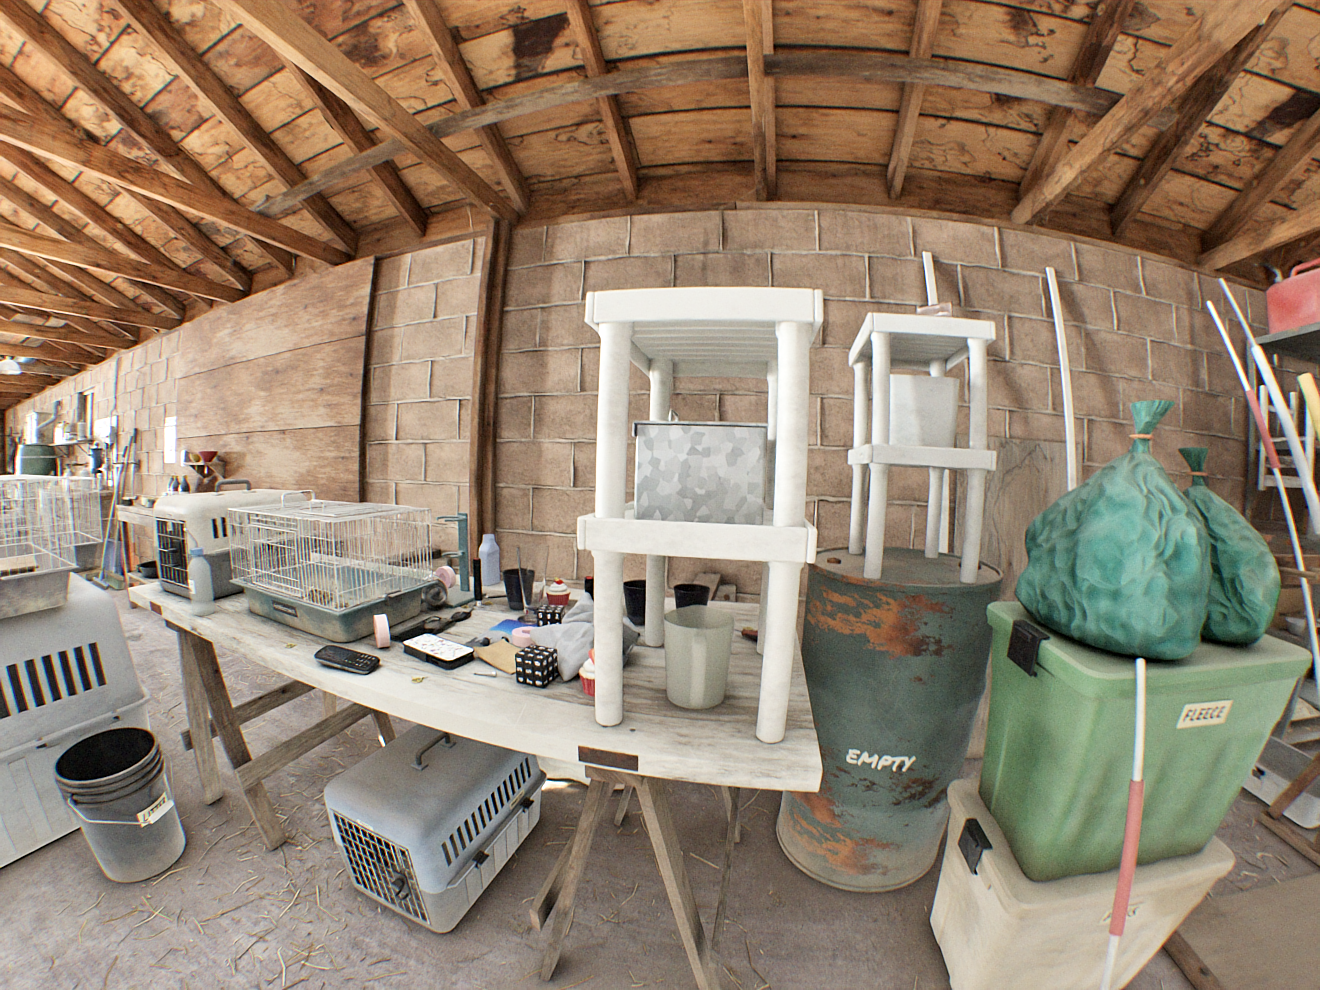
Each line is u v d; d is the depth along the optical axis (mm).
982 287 1651
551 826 1348
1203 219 1339
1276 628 1188
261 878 837
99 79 923
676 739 651
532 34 1282
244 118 1355
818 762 585
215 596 979
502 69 1422
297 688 1494
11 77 746
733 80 1460
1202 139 1022
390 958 740
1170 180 1254
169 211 1761
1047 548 719
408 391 2169
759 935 938
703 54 1362
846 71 1094
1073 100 920
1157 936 499
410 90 1461
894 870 1044
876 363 1048
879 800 1040
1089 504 636
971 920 703
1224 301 1364
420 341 2138
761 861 1220
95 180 1412
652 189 1982
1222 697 457
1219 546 534
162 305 2532
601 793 706
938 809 1050
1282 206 1075
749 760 597
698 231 1855
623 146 1731
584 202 2045
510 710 701
